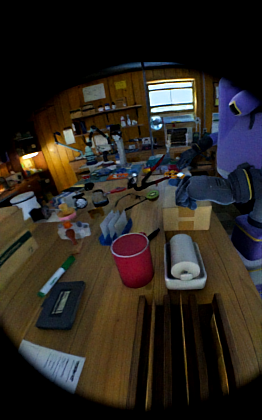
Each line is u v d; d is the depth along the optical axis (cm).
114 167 144.8
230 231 193.9
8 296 34.7
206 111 256.6
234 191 26.2
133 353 20.3
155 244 46.0
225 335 20.9
